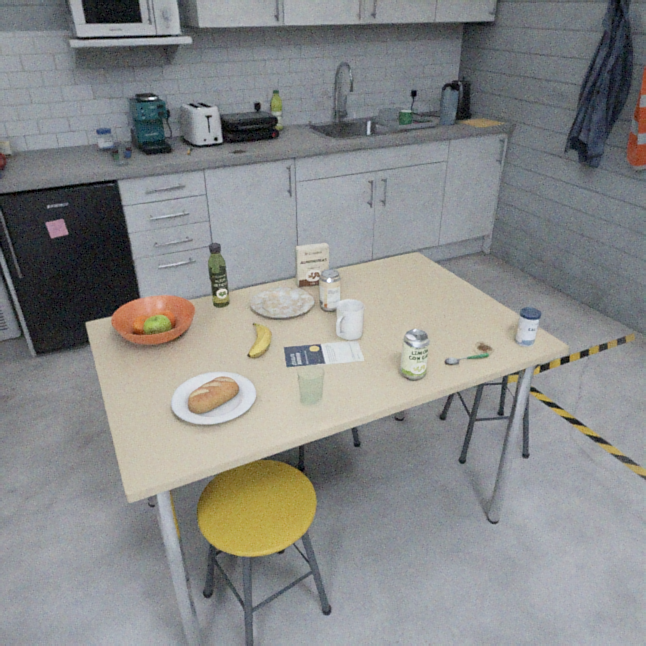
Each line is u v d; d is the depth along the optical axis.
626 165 2.864
